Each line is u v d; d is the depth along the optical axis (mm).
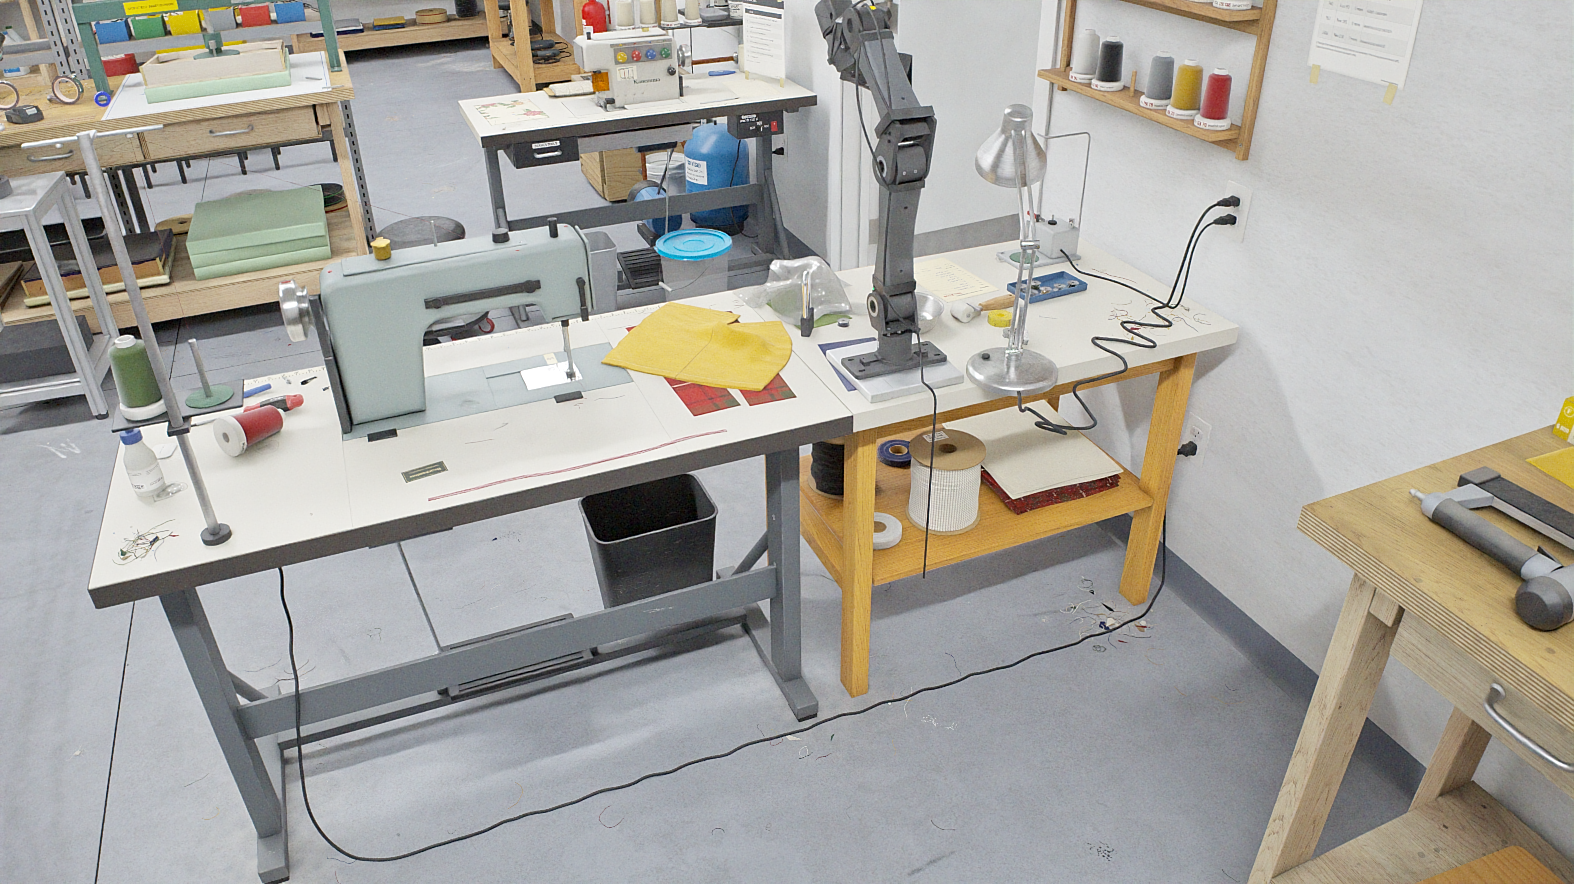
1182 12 2188
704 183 4602
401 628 2569
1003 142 1977
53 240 4457
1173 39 2250
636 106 3753
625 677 2422
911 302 1961
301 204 4142
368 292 1784
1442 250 1773
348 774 2183
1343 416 2048
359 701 1971
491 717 2319
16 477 3159
